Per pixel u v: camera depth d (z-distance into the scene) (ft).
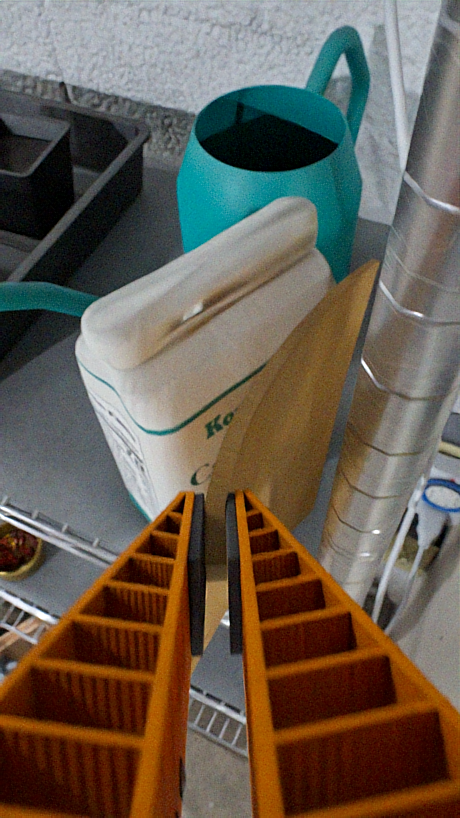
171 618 0.253
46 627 4.100
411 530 2.989
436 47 0.293
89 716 0.222
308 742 0.183
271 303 0.870
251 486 0.696
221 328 0.845
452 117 0.300
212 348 0.836
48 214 1.686
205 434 0.873
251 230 0.846
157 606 0.278
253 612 0.256
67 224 1.489
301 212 0.863
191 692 2.279
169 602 0.267
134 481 1.106
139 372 0.796
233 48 1.642
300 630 0.250
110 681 0.216
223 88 1.748
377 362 0.468
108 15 1.724
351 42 1.340
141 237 1.739
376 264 0.948
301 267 0.896
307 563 0.304
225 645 2.346
